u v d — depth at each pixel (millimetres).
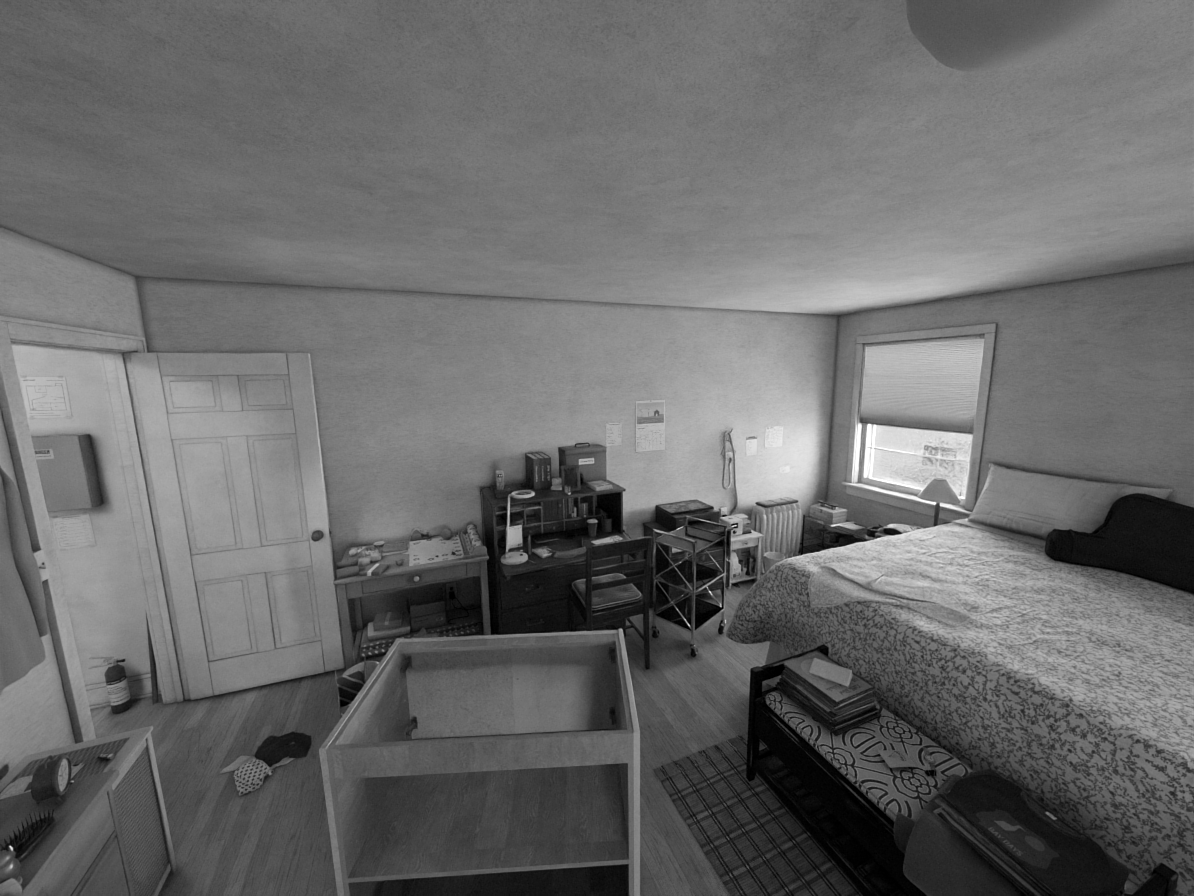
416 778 1665
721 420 4067
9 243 1668
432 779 1660
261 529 2645
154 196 1387
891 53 810
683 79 873
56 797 1125
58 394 2374
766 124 1035
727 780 2069
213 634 2630
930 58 824
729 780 2069
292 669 2803
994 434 3312
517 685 1837
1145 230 1863
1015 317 3147
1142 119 1035
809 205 1536
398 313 2941
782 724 1846
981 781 1429
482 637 1804
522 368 3305
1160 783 1235
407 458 3085
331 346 2821
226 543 2589
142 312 2458
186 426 2446
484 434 3264
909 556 2602
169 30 734
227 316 2602
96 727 2455
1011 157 1211
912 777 1542
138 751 1576
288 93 899
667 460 3903
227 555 2596
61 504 2371
